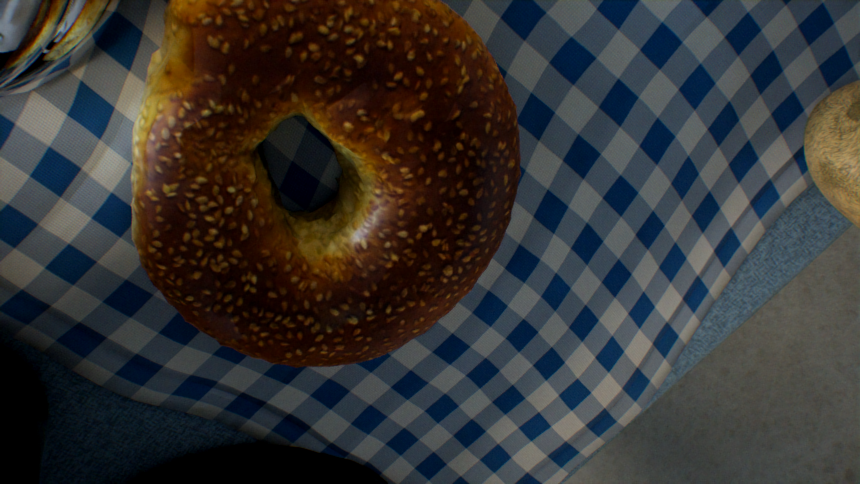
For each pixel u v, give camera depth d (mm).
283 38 159
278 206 194
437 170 179
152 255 179
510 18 193
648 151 218
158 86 166
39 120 179
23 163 183
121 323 212
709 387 378
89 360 215
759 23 206
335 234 191
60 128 181
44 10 133
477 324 242
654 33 199
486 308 239
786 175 240
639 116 211
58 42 155
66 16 147
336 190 207
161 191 170
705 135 221
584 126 211
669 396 393
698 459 364
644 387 275
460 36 172
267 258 183
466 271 195
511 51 198
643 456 387
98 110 181
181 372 224
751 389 361
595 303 251
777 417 345
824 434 326
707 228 245
